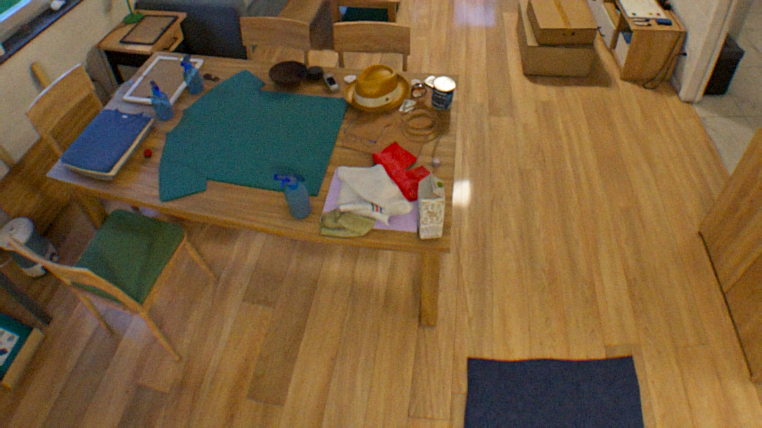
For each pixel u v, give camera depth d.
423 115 1.833
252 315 1.698
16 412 1.133
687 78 2.861
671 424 1.234
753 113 2.749
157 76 2.008
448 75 2.072
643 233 2.040
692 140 2.585
